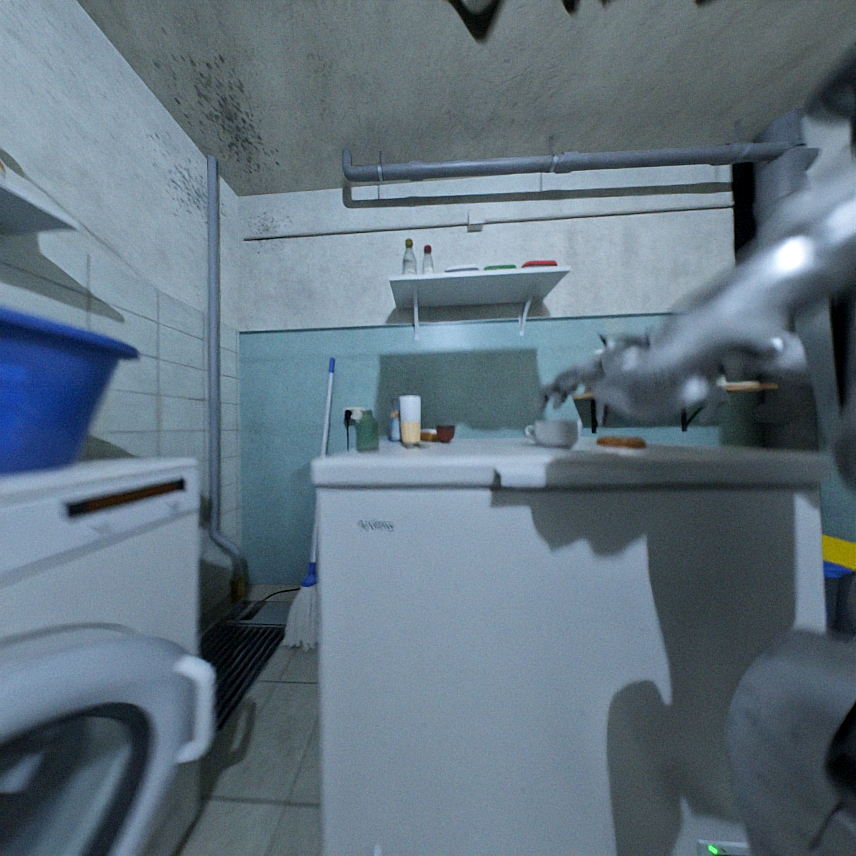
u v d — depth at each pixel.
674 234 0.966
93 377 0.337
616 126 0.851
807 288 0.134
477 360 1.004
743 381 0.942
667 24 0.635
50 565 0.258
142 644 0.270
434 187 1.027
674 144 0.910
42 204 0.424
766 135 0.863
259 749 0.504
